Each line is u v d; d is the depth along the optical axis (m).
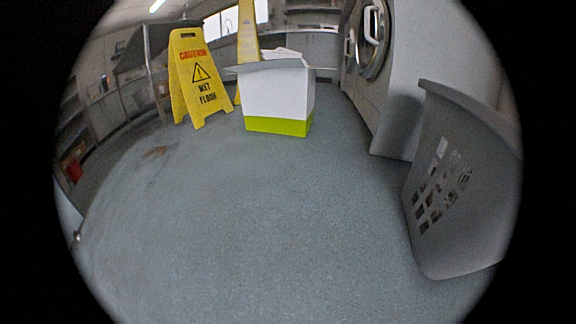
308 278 0.162
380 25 0.225
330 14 1.456
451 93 0.074
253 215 0.256
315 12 1.494
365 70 0.434
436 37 0.106
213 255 0.185
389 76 0.254
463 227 0.059
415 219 0.181
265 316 0.113
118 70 0.504
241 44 0.698
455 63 0.113
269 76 0.388
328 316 0.109
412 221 0.190
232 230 0.228
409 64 0.204
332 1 1.163
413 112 0.277
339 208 0.262
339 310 0.114
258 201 0.283
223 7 1.573
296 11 1.495
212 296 0.127
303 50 1.677
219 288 0.141
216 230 0.225
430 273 0.097
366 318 0.092
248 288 0.148
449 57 0.116
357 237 0.209
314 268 0.175
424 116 0.169
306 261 0.185
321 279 0.159
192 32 0.425
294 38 1.572
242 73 0.404
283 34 1.633
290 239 0.217
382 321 0.077
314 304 0.128
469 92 0.127
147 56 0.414
